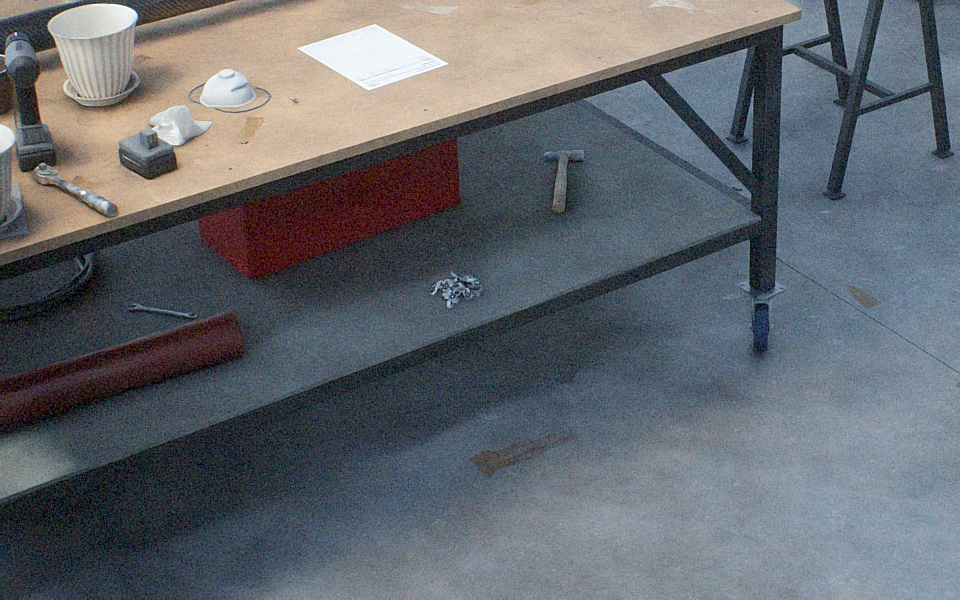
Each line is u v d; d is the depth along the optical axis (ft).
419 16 14.554
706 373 15.683
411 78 13.541
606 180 16.011
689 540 13.732
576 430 14.946
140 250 14.888
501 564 13.468
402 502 14.094
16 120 12.896
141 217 11.787
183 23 14.417
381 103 13.169
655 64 14.134
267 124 12.863
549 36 14.225
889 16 22.479
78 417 12.837
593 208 15.572
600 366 15.763
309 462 14.522
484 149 16.507
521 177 16.047
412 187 15.221
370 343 13.725
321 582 13.258
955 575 13.391
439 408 15.195
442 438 14.829
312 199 14.603
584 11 14.661
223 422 12.893
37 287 14.363
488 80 13.519
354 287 14.422
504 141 16.648
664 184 15.956
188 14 14.575
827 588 13.262
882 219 18.048
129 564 13.387
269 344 13.696
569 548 13.638
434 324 13.965
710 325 16.346
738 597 13.172
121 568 13.345
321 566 13.415
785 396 15.392
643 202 15.671
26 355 13.515
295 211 14.535
